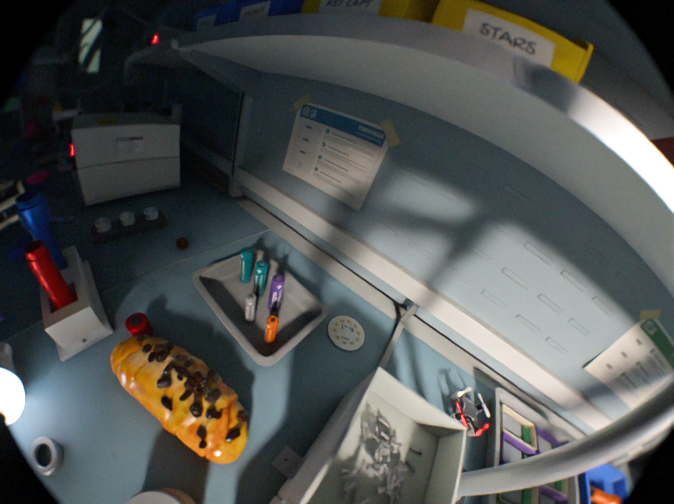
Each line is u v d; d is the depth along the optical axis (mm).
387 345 312
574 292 210
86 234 243
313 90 319
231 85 366
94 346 149
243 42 172
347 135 319
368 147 310
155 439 123
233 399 166
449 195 271
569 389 226
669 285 100
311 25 117
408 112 259
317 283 379
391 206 327
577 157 99
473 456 198
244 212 486
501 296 276
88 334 149
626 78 84
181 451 126
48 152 350
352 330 316
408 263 346
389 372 278
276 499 114
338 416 172
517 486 89
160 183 410
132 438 112
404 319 357
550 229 211
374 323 347
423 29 87
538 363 258
